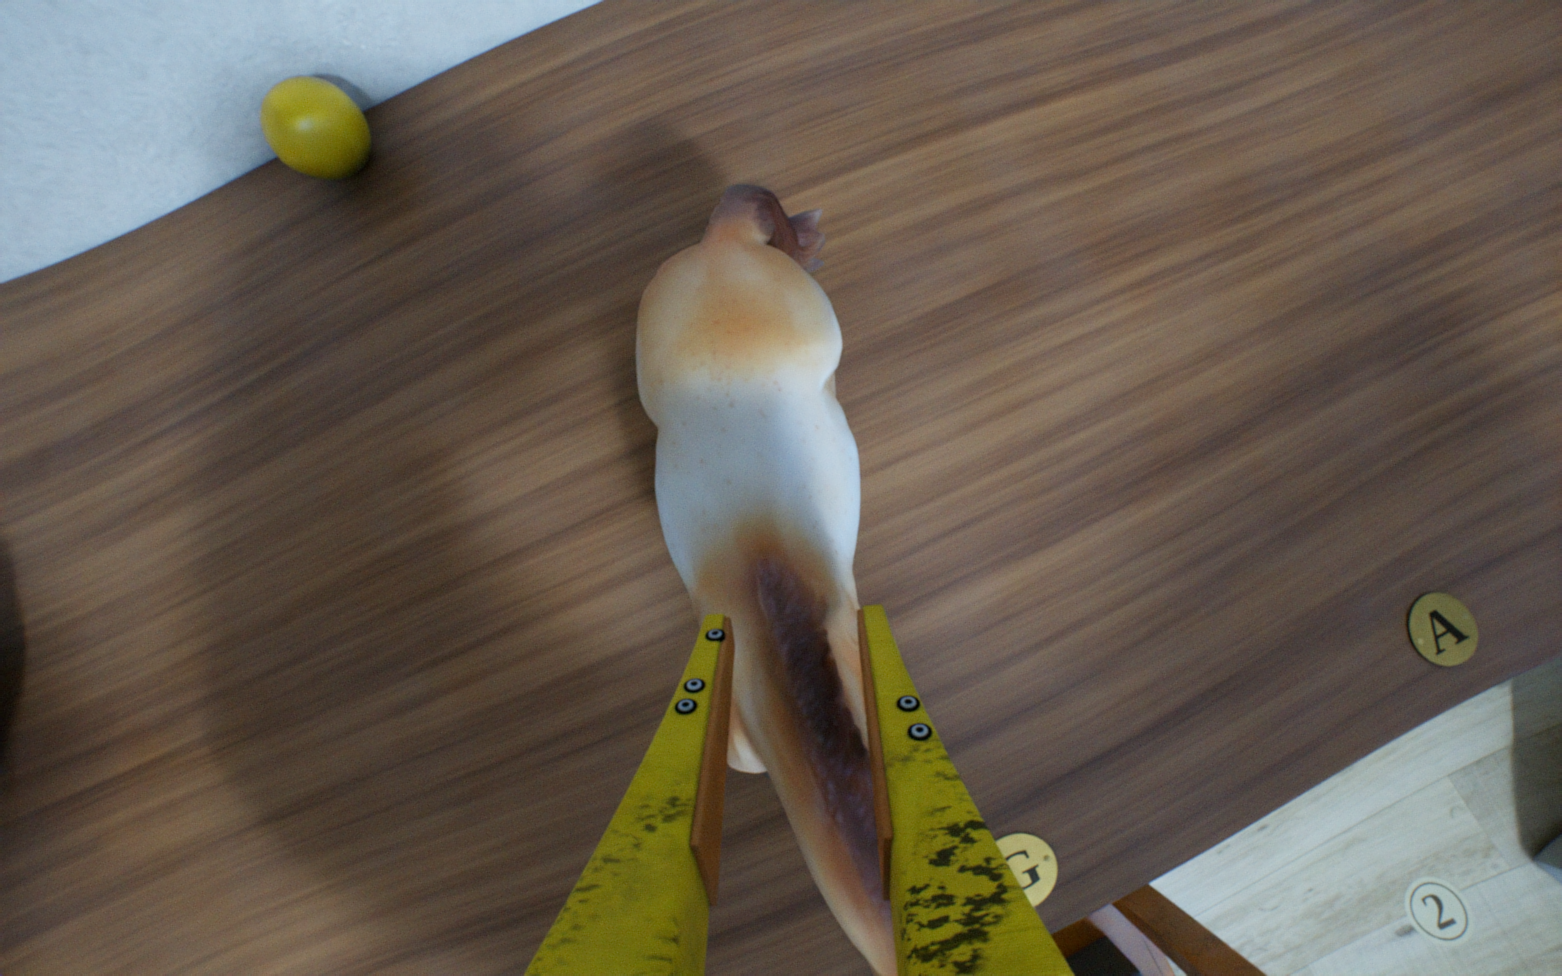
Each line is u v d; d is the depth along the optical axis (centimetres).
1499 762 93.0
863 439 28.1
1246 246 29.0
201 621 28.2
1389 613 25.1
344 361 30.5
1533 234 28.3
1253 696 24.9
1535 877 89.6
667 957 7.2
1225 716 24.8
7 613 28.9
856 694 14.1
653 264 30.4
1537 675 95.3
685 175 31.3
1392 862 91.0
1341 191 29.3
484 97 33.4
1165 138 30.4
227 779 26.6
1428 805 92.3
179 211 33.5
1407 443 26.5
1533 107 29.7
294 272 31.9
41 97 27.4
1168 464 27.1
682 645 26.8
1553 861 87.1
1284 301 28.3
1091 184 30.0
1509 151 29.3
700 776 9.9
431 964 24.5
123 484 30.0
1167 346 28.2
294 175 33.4
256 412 30.3
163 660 27.9
